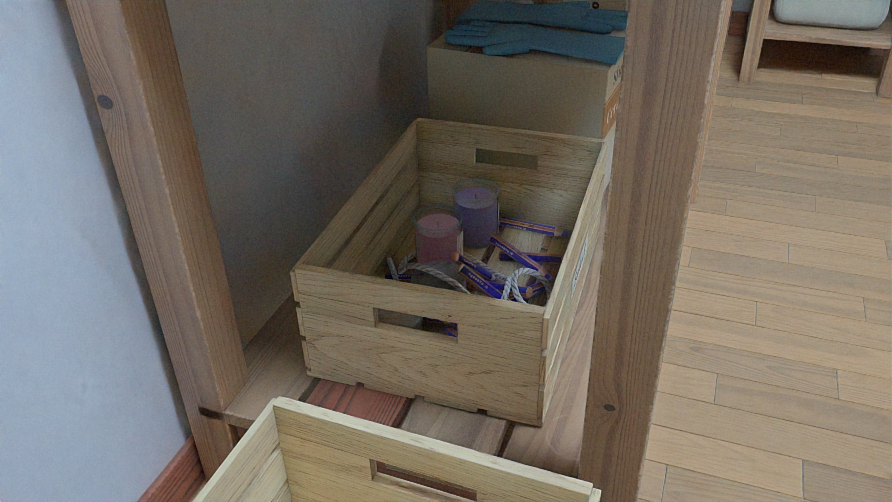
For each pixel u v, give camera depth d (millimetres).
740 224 1542
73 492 834
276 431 716
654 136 562
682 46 521
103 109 740
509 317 826
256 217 1086
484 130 1179
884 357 1217
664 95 544
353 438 681
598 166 1079
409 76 1526
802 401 1145
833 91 2060
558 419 915
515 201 1229
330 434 690
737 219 1557
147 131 735
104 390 853
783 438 1088
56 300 765
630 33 529
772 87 2092
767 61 2247
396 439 661
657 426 1113
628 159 579
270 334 1057
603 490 780
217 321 893
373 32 1338
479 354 869
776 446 1077
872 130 1865
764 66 2216
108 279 828
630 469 751
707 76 526
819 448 1072
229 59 963
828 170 1711
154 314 911
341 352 939
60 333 777
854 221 1539
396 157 1151
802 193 1633
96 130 775
